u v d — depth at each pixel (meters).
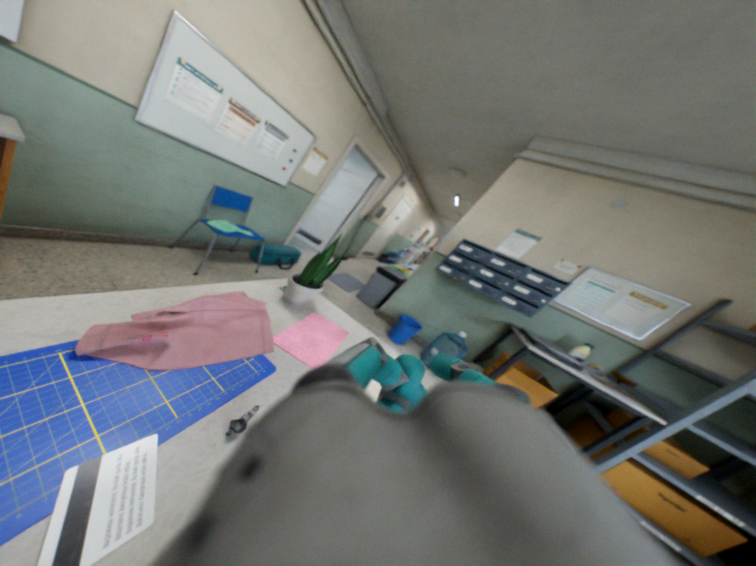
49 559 0.134
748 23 0.691
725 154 1.106
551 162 1.565
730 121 0.962
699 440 1.221
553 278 1.459
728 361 1.192
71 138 0.970
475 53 1.196
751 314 1.167
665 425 0.991
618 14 0.803
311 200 2.352
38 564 0.131
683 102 0.974
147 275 1.208
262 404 0.283
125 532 0.154
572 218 1.524
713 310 1.205
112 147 1.074
